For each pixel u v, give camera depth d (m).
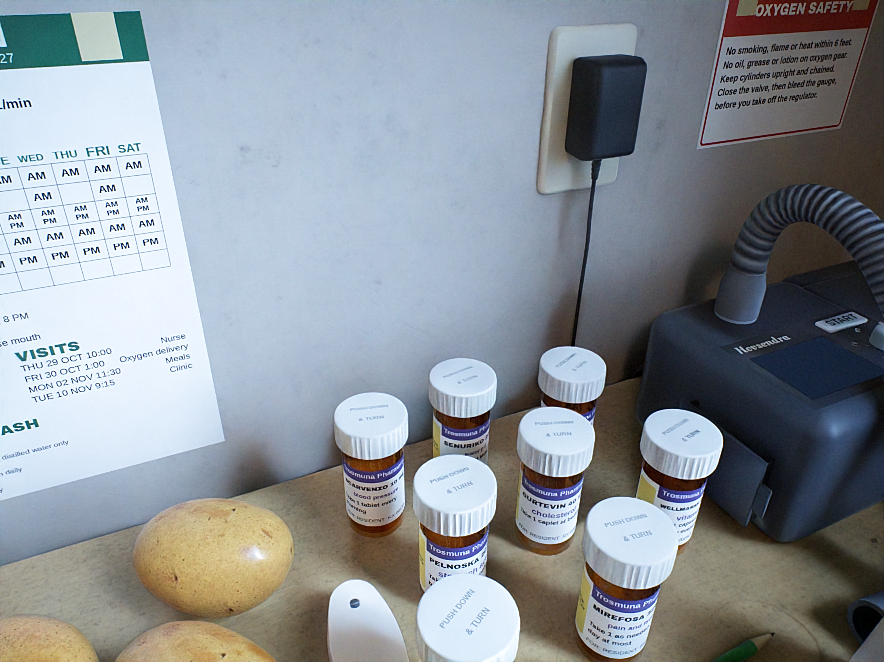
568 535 0.412
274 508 0.448
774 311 0.473
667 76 0.501
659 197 0.555
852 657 0.330
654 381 0.485
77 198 0.368
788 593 0.395
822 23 0.542
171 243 0.402
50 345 0.399
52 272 0.381
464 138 0.453
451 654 0.267
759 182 0.599
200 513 0.366
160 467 0.471
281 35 0.375
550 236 0.525
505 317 0.544
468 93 0.439
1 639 0.301
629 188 0.537
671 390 0.470
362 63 0.401
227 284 0.429
